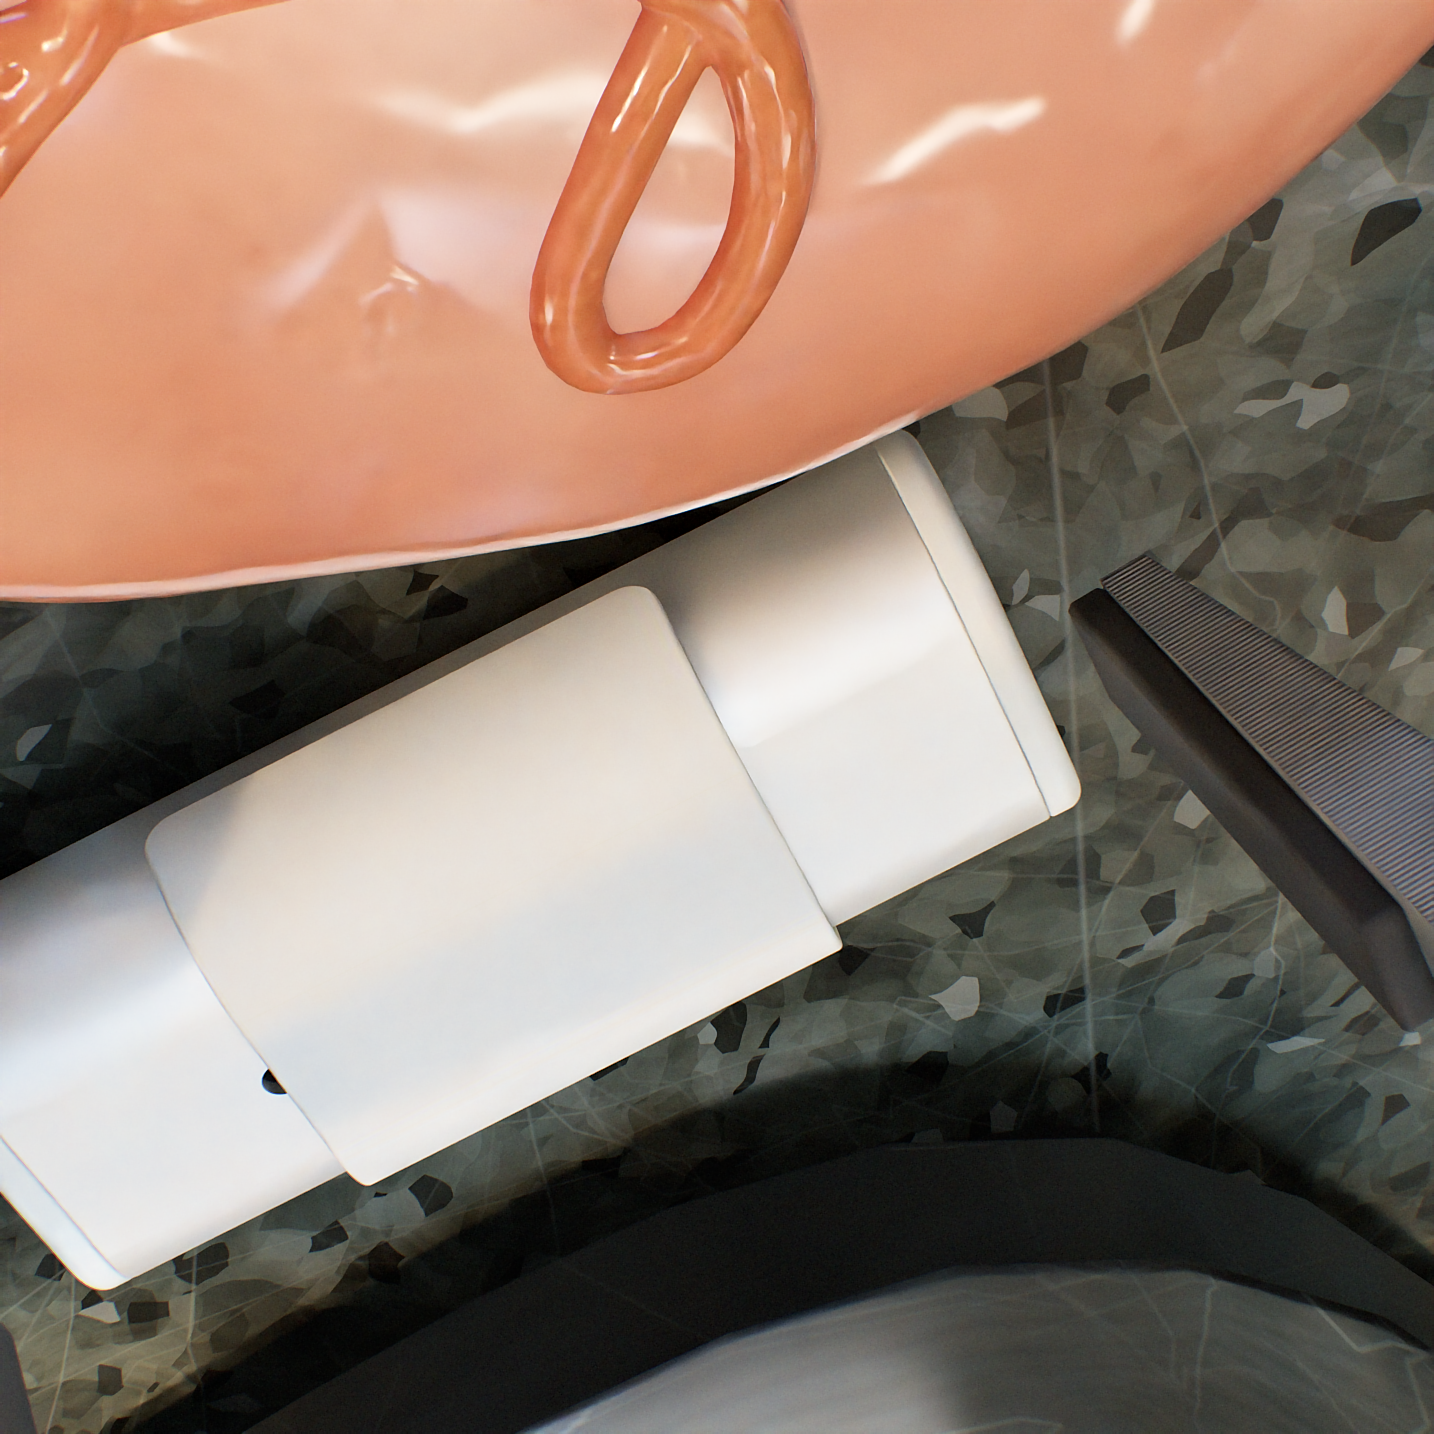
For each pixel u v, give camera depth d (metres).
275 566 0.142
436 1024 0.190
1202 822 0.221
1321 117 0.139
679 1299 0.212
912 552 0.184
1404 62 0.141
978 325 0.139
